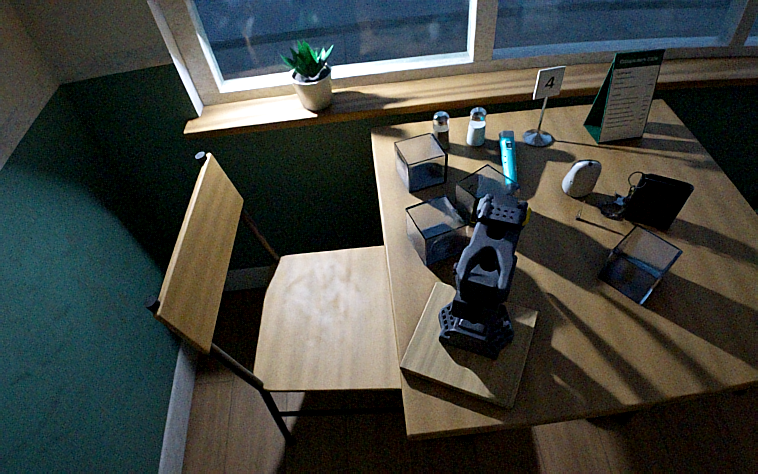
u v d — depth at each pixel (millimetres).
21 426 711
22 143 805
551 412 582
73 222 944
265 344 996
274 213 1337
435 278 735
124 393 1046
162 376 1241
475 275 489
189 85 1001
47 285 839
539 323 667
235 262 1519
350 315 1025
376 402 1337
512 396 589
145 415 1121
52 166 890
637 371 605
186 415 1334
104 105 989
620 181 842
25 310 770
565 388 601
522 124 977
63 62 891
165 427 1210
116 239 1107
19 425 707
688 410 1226
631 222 776
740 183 1394
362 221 1400
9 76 774
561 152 908
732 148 1260
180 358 1358
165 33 892
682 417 1215
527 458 1196
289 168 1198
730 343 614
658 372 600
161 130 1063
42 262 833
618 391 590
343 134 1122
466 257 502
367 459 1234
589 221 785
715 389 574
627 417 1186
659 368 603
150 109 1013
